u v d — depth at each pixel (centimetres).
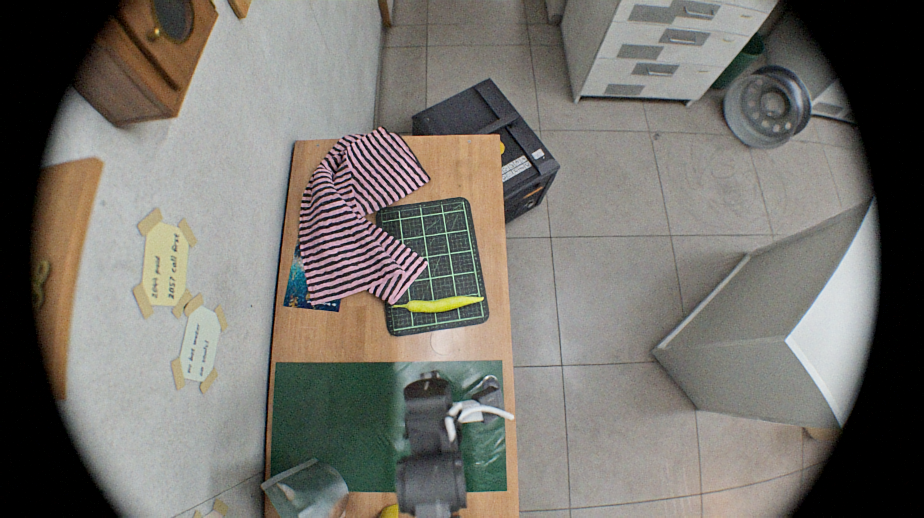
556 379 158.0
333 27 120.1
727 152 187.7
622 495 144.7
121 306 39.9
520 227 176.7
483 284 79.6
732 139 190.0
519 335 163.2
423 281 79.9
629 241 174.4
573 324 164.2
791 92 153.5
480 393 56.1
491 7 215.4
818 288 93.1
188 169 52.7
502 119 140.6
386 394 73.9
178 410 48.7
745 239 174.3
